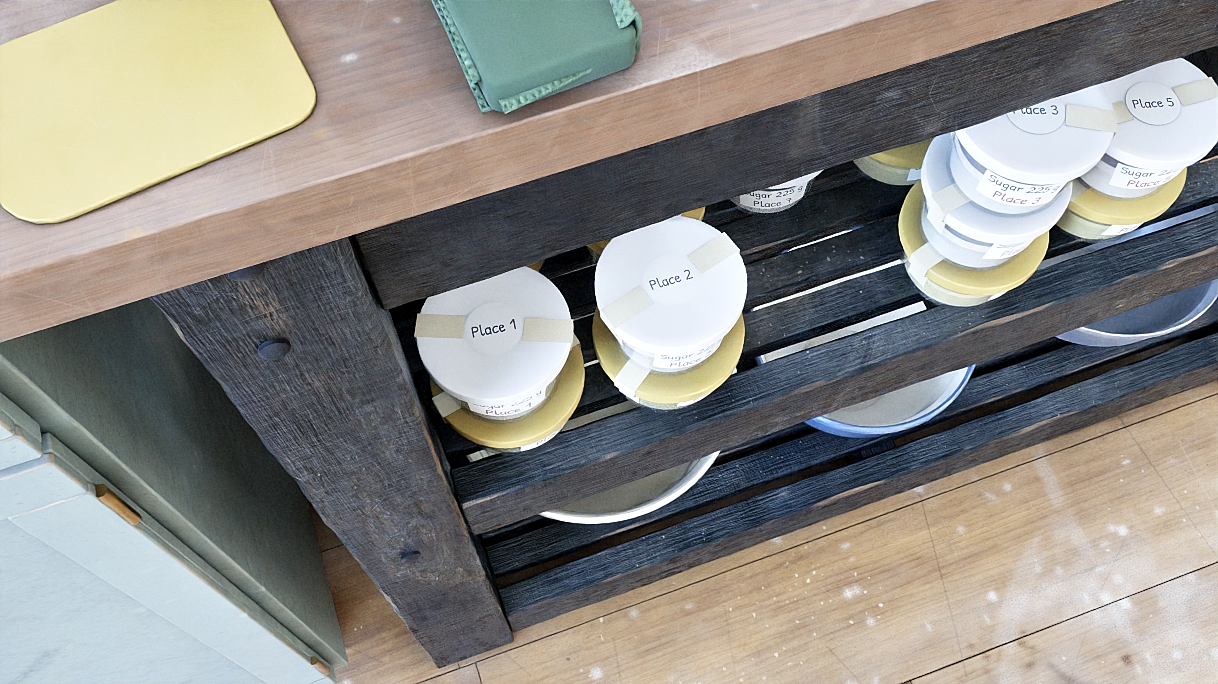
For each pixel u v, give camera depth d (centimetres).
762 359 120.3
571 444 89.4
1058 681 126.1
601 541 124.8
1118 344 125.6
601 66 43.3
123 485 67.4
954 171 83.6
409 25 45.5
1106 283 95.0
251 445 104.7
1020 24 49.4
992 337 96.1
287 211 43.1
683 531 123.8
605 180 58.2
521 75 41.9
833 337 132.9
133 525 67.7
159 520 73.2
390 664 127.9
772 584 131.3
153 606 79.8
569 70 42.7
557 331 79.4
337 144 43.0
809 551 132.9
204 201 42.0
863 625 129.1
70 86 44.0
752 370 92.0
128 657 89.2
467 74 44.1
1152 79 88.3
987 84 63.1
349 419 66.9
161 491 71.1
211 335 54.3
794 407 94.1
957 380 119.1
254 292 52.5
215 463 88.1
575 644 128.6
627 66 44.0
